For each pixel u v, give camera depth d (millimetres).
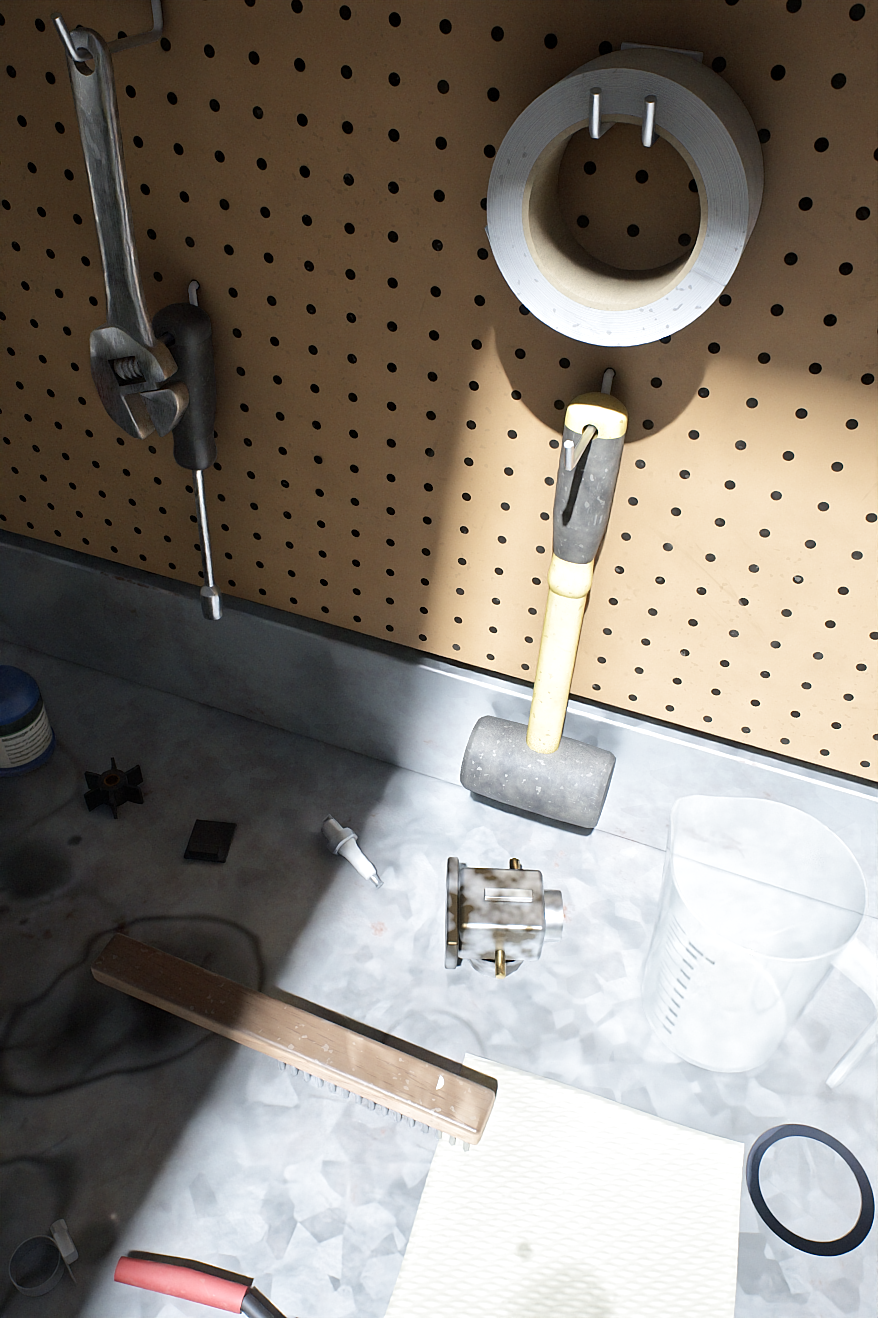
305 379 642
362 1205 612
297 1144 636
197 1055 674
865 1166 640
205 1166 625
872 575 588
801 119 459
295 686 839
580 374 574
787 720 675
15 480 797
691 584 635
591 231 523
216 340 647
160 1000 663
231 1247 593
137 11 535
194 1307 571
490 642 726
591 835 815
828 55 441
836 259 490
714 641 656
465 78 499
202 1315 568
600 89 414
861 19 429
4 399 746
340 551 722
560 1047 688
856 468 551
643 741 739
